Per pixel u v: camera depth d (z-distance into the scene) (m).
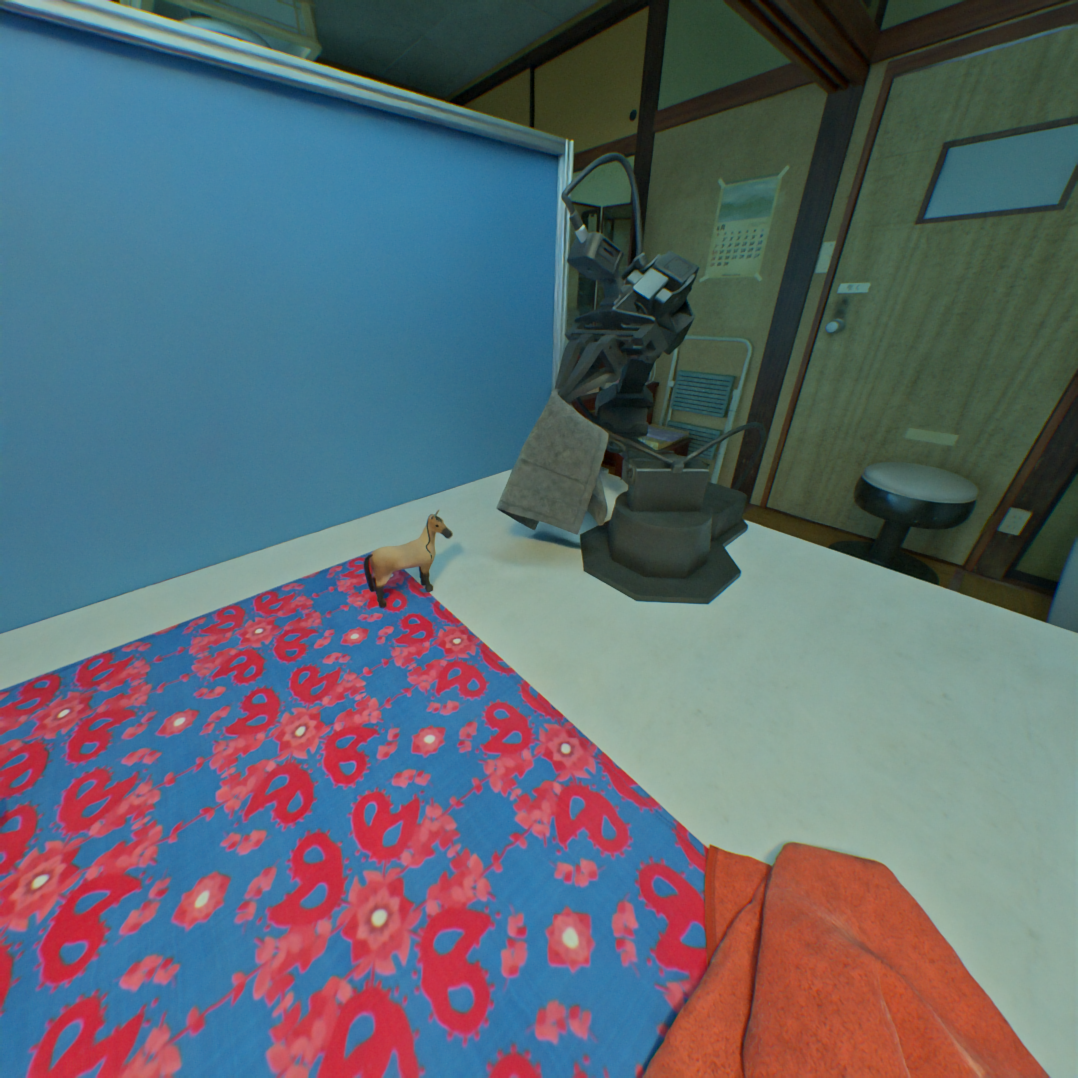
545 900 0.255
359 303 0.598
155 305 0.464
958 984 0.206
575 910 0.250
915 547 1.872
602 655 0.430
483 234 0.683
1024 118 1.333
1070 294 1.370
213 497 0.563
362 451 0.676
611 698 0.384
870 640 0.442
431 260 0.643
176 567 0.563
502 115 2.805
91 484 0.480
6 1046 0.208
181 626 0.478
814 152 1.709
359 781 0.320
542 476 0.519
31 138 0.376
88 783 0.322
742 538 0.633
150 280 0.455
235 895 0.259
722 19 1.804
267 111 0.469
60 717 0.374
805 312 1.903
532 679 0.404
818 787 0.311
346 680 0.405
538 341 0.835
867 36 1.435
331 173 0.525
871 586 0.524
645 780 0.318
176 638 0.461
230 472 0.566
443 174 0.612
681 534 0.503
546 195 0.734
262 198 0.491
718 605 0.496
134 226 0.434
